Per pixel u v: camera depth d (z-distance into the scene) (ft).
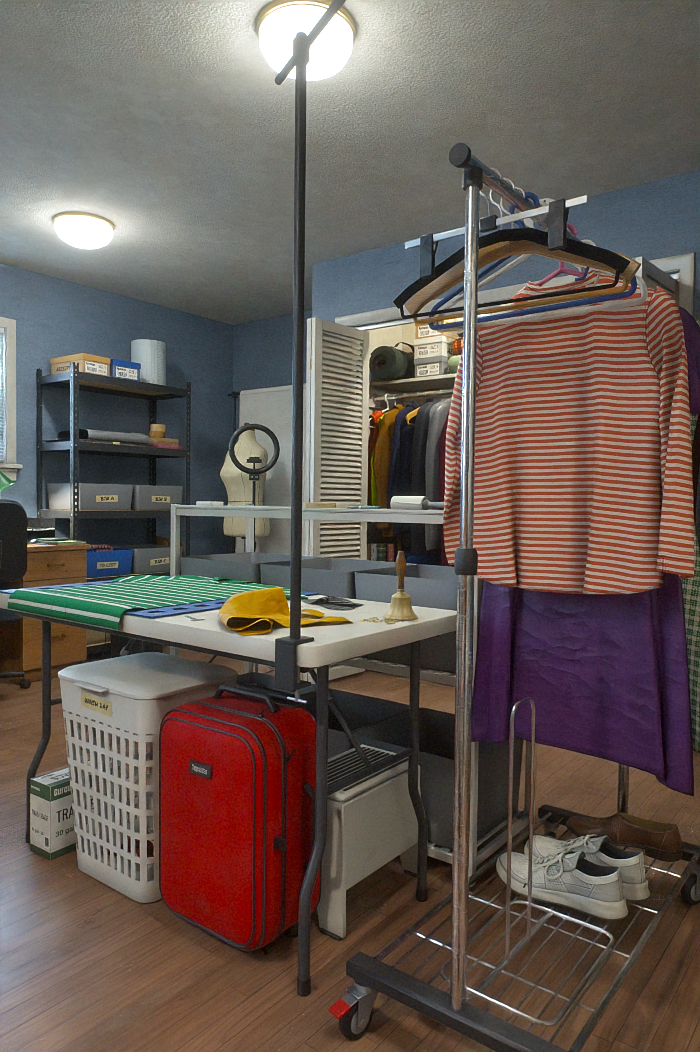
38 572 13.219
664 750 5.119
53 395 15.674
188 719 5.475
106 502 15.214
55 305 15.649
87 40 7.514
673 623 5.058
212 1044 4.515
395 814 6.202
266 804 5.086
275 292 16.554
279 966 5.278
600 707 5.388
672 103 8.557
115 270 15.099
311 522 13.032
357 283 13.884
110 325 16.723
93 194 11.328
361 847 5.827
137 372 15.724
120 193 11.279
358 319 13.833
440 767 6.534
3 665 13.450
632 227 10.800
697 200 10.258
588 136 9.350
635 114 8.809
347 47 7.205
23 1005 4.840
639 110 8.718
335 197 11.328
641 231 10.724
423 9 6.977
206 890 5.334
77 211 12.009
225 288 16.289
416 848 6.539
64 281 15.797
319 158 10.043
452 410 5.464
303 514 7.426
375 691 12.941
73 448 14.528
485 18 7.096
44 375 15.500
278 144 9.662
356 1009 4.539
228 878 5.196
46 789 6.785
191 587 7.298
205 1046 4.498
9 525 11.855
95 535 16.578
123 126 9.244
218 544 19.513
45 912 5.928
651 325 4.701
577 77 8.059
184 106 8.755
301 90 4.607
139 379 15.767
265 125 9.176
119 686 6.011
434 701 12.340
